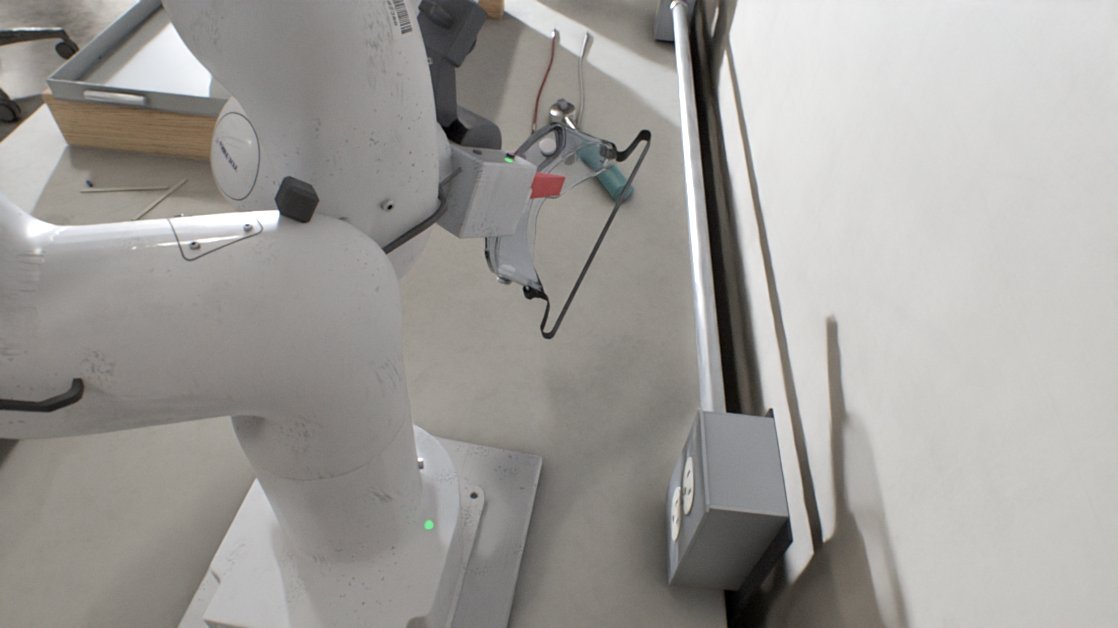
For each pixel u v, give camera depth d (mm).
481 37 991
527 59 957
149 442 516
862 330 420
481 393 570
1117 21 242
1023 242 279
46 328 228
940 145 352
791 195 586
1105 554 222
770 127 674
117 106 709
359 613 364
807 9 598
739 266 736
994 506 279
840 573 413
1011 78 299
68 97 698
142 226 254
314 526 340
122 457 506
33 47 2574
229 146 338
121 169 730
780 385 560
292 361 251
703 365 520
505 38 994
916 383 350
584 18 1058
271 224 257
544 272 673
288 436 285
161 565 456
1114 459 223
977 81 325
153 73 744
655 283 674
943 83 356
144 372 238
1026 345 271
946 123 349
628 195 750
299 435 283
